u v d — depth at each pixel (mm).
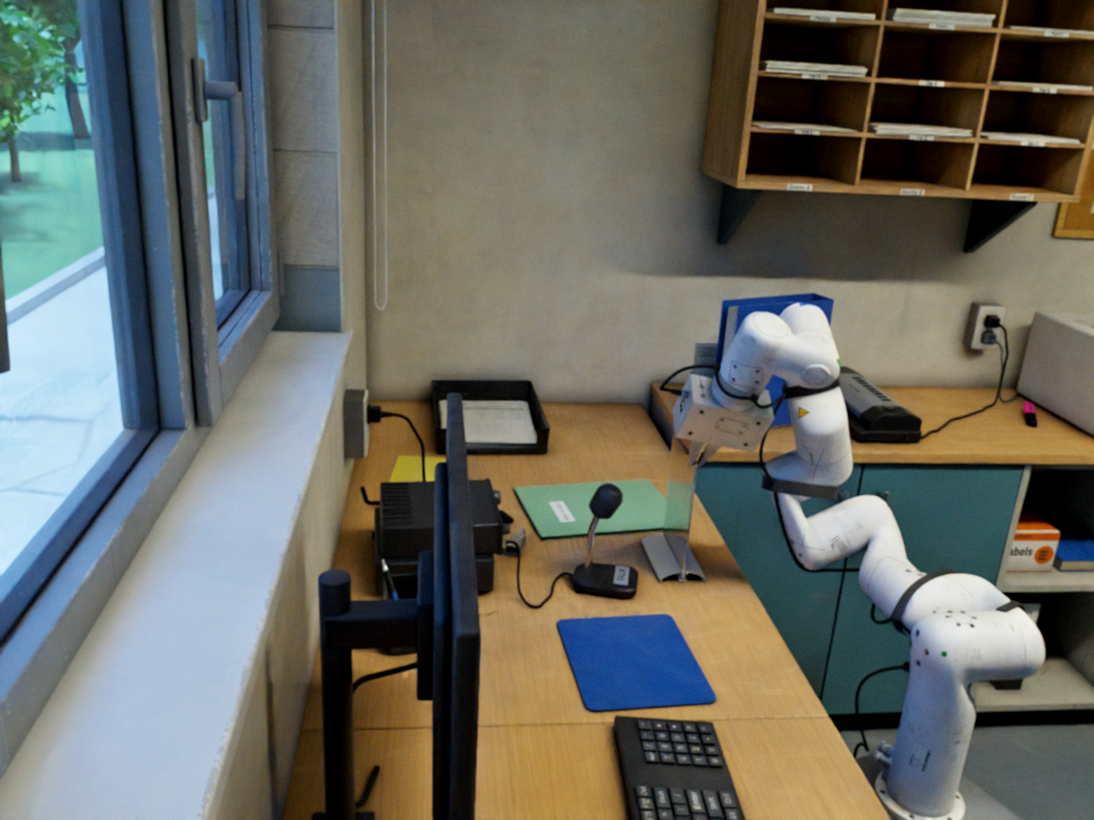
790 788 1188
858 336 2537
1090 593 2561
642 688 1357
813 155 2321
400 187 2273
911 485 2184
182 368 1129
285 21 1582
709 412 1459
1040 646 1304
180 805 650
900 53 2291
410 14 2144
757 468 2125
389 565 1529
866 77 2014
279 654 1057
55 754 690
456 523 838
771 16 1951
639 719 1267
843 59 2157
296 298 1743
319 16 1585
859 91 2074
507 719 1283
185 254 1118
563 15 2180
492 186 2296
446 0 2142
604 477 2061
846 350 2547
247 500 1095
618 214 2353
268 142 1567
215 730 724
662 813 1103
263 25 1508
